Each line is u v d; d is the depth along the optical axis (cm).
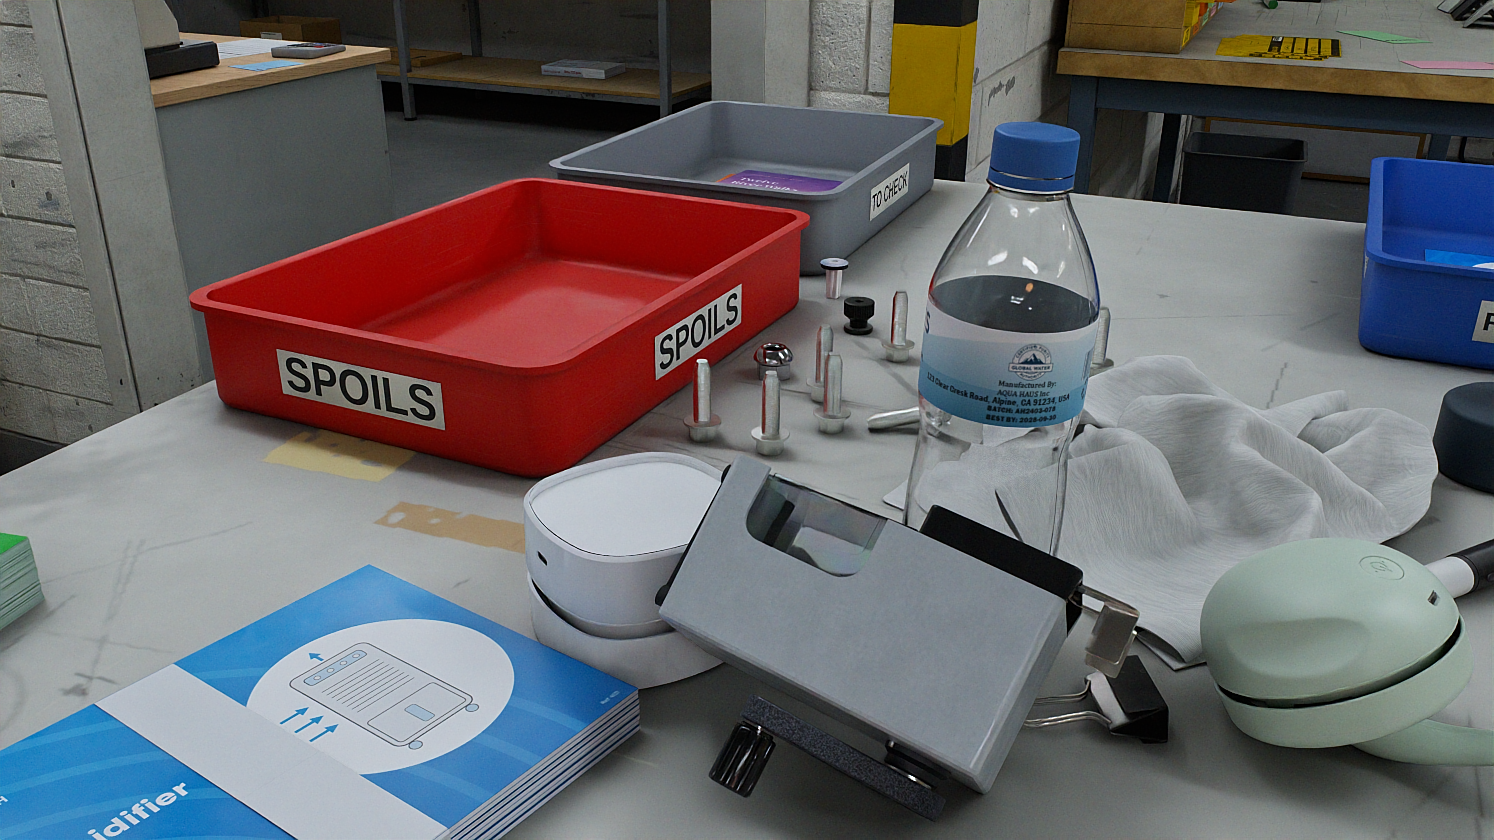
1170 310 89.6
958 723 38.7
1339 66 177.3
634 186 98.6
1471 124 174.6
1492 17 235.6
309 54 269.8
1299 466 60.1
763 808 42.3
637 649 47.2
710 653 46.6
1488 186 103.6
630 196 93.1
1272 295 92.9
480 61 620.7
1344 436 64.9
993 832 41.4
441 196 464.4
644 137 114.7
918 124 120.8
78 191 211.9
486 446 64.4
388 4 657.5
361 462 66.2
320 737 42.7
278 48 271.0
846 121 123.4
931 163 119.1
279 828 38.7
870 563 40.9
